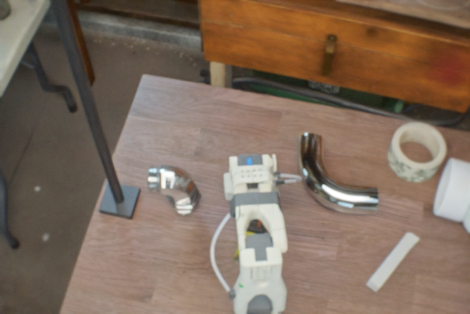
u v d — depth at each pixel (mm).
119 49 2400
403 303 1076
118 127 2225
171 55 2382
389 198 1177
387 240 1136
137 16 2379
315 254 1124
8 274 1955
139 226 1153
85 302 1081
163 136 1247
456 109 1453
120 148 1234
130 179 1200
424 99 1454
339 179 1198
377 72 1419
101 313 1071
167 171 1079
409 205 1170
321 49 1402
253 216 887
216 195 1183
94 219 1160
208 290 1092
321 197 1140
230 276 1105
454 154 1223
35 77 2339
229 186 997
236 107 1280
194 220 1158
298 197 1180
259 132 1250
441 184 1175
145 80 1315
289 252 1126
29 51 1830
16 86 2320
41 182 2119
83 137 2206
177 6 2375
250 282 844
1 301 1910
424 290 1087
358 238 1138
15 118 2249
